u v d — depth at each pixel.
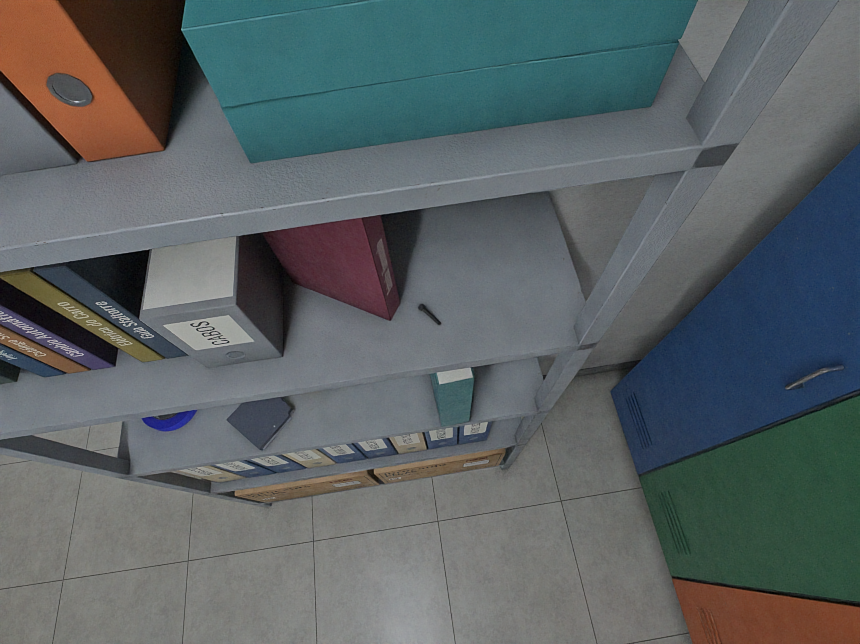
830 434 0.787
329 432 0.968
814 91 0.700
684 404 1.239
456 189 0.326
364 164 0.329
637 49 0.297
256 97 0.286
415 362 0.644
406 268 0.714
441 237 0.737
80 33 0.264
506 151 0.328
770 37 0.253
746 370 0.976
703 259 1.135
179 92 0.374
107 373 0.658
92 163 0.343
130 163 0.341
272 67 0.271
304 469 1.286
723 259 1.151
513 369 1.010
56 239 0.312
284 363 0.653
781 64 0.270
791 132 0.774
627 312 1.362
